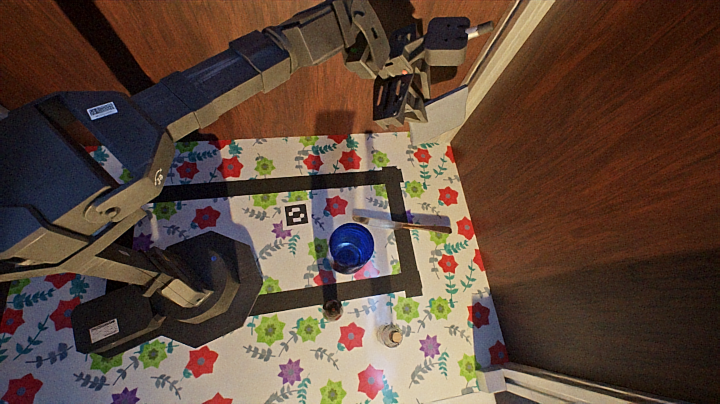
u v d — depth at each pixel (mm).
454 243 700
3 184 193
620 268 382
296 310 602
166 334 549
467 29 338
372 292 635
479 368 612
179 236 621
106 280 574
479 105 651
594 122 399
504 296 622
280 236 649
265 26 456
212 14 427
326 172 718
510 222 583
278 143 727
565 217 457
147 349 545
